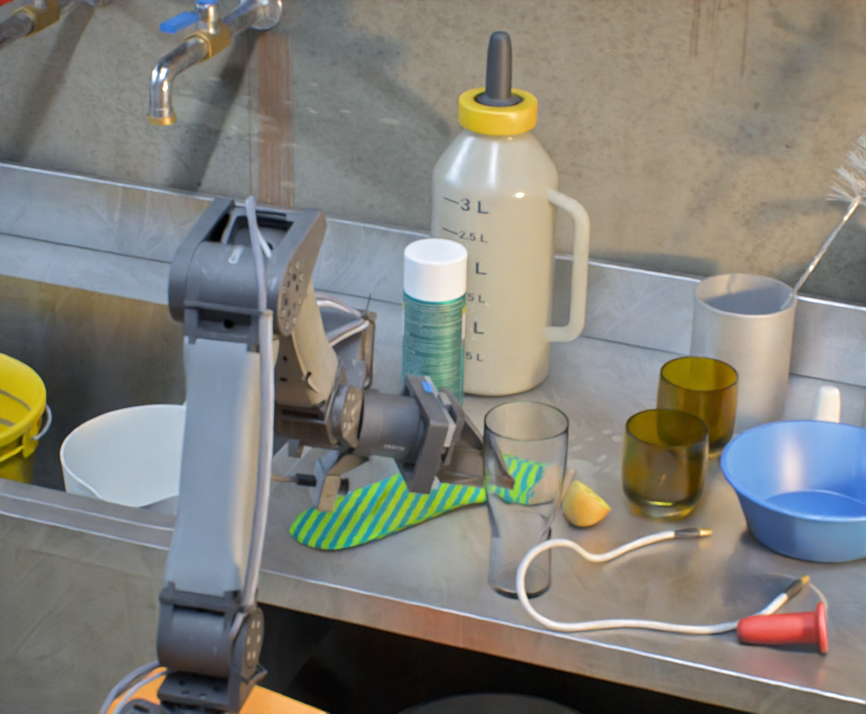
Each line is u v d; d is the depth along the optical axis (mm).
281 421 1878
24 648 2226
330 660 2775
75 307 2541
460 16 2355
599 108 2344
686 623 1944
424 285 2171
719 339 2222
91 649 2194
